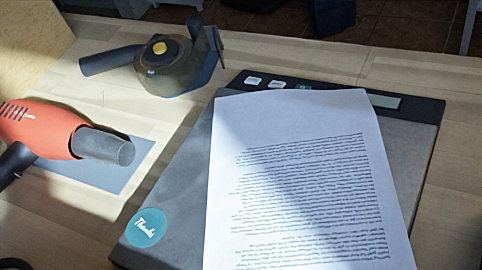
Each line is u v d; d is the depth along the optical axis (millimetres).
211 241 467
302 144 522
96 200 603
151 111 695
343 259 420
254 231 462
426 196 491
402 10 2108
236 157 533
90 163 649
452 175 500
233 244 459
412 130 498
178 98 700
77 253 554
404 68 624
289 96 581
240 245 456
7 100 783
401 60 636
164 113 685
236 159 531
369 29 2076
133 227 502
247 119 570
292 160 510
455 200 480
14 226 608
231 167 525
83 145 594
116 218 575
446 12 2024
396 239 420
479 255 437
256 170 513
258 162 520
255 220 470
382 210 443
